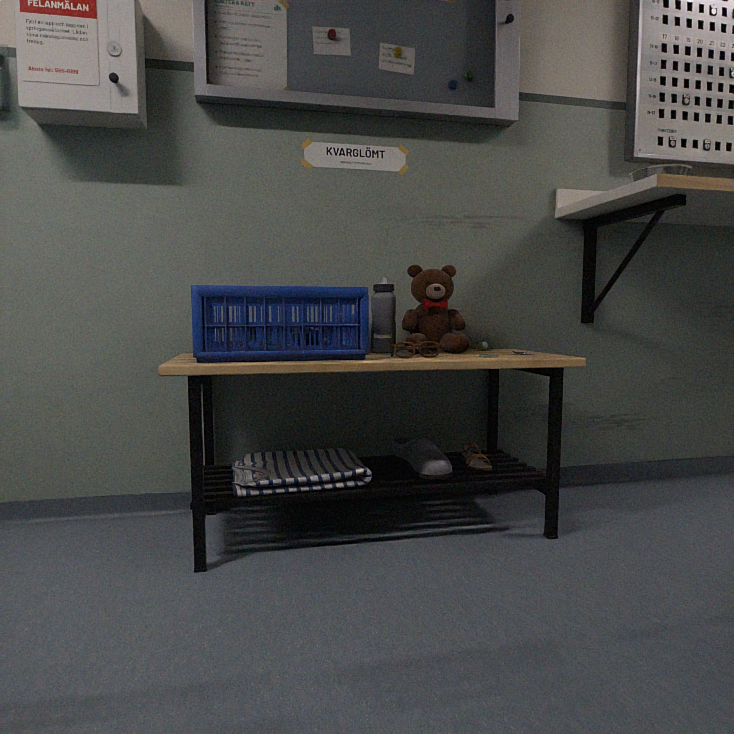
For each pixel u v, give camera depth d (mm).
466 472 1477
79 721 766
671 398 1909
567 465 1848
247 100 1483
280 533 1439
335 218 1606
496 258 1723
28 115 1415
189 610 1061
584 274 1777
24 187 1429
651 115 1738
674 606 1072
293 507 1635
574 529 1464
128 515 1557
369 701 810
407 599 1104
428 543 1376
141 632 986
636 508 1622
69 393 1501
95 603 1085
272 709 793
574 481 1856
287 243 1584
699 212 1636
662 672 872
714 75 1772
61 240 1460
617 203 1511
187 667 887
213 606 1076
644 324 1858
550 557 1295
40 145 1427
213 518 1545
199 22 1427
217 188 1530
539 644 950
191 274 1538
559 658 911
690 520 1524
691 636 970
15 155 1417
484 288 1724
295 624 1014
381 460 1598
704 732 744
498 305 1740
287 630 994
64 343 1486
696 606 1071
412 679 859
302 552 1324
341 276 1626
